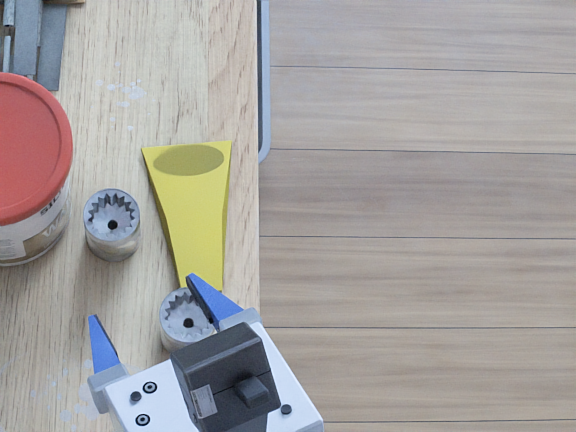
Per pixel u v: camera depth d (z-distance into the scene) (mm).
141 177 1226
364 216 2087
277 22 2193
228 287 1195
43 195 1088
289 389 807
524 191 2113
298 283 2046
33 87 1120
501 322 2039
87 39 1270
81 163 1228
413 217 2090
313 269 2054
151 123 1244
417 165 2119
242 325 740
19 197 1088
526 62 2190
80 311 1181
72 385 1159
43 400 1153
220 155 1232
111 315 1181
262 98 1879
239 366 725
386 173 2112
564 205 2108
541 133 2148
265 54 1902
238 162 1235
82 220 1209
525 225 2093
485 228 2089
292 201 2090
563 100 2170
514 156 2132
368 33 2194
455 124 2146
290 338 2016
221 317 859
